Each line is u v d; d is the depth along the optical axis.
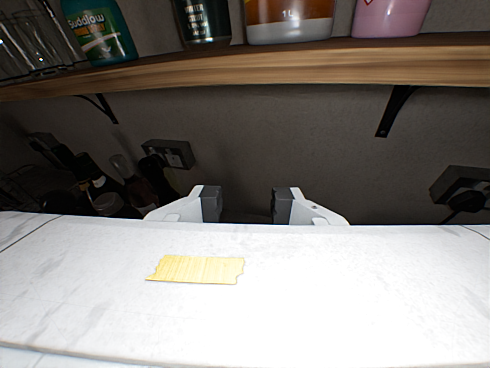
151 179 0.346
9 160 0.905
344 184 0.467
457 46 0.099
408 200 0.436
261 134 0.441
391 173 0.401
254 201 0.640
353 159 0.409
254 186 0.583
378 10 0.164
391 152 0.368
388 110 0.311
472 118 0.279
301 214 0.086
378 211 0.494
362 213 0.519
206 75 0.162
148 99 0.468
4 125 0.866
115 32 0.243
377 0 0.160
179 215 0.073
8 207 0.695
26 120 0.760
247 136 0.457
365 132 0.358
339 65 0.126
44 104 0.629
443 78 0.111
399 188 0.421
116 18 0.237
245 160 0.517
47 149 0.796
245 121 0.429
